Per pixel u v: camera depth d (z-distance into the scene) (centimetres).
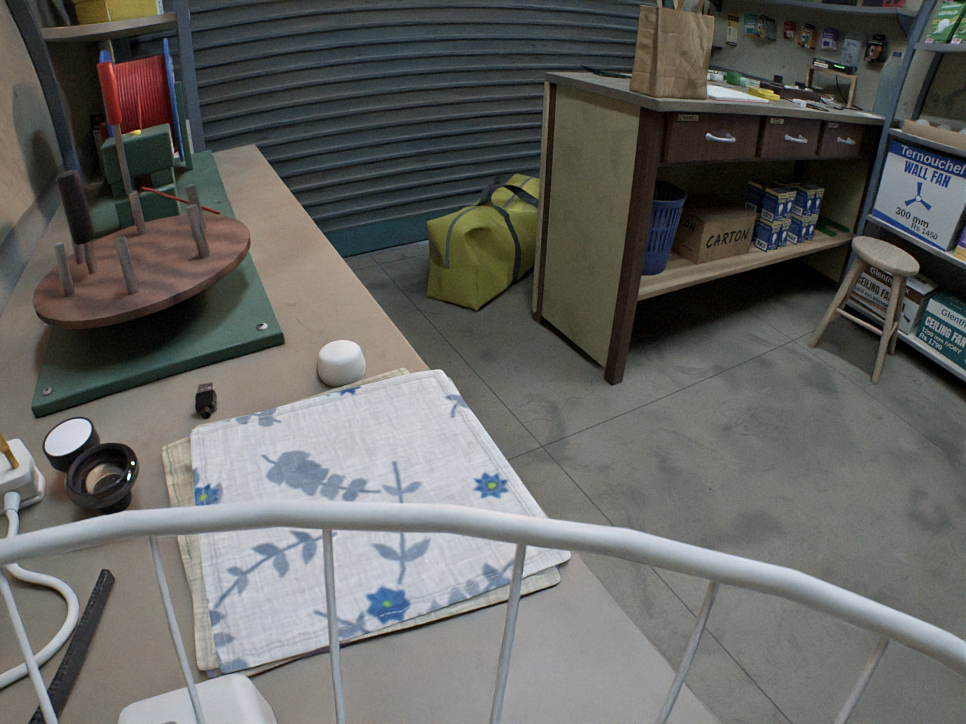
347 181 237.4
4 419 35.9
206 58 180.3
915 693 91.1
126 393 39.0
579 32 248.1
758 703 94.2
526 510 30.7
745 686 97.8
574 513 138.5
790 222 194.5
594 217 164.2
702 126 138.8
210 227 50.5
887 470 146.2
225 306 47.3
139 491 31.2
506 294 228.9
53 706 19.1
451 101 239.3
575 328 190.4
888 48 181.3
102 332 44.0
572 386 180.3
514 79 247.7
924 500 135.0
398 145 240.6
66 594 24.0
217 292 49.4
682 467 151.0
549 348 197.7
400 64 219.8
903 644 8.0
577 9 239.1
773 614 111.4
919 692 91.2
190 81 93.6
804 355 197.1
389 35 210.1
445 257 209.8
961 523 126.8
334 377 39.7
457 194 268.0
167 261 44.4
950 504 132.8
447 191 264.8
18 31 73.6
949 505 132.6
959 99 166.0
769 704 93.6
